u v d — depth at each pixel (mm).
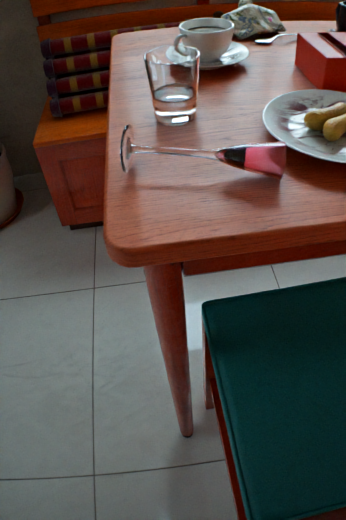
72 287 1313
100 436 974
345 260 1320
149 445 954
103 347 1154
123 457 935
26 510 846
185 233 387
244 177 442
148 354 1131
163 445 952
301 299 683
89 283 1321
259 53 704
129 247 380
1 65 1387
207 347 751
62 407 1031
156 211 412
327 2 1303
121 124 541
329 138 459
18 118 1566
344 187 422
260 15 765
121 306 1250
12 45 1337
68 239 1469
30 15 1267
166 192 432
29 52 1370
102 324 1208
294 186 427
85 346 1159
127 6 1299
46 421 1005
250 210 404
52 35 1294
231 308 679
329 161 456
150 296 505
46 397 1052
